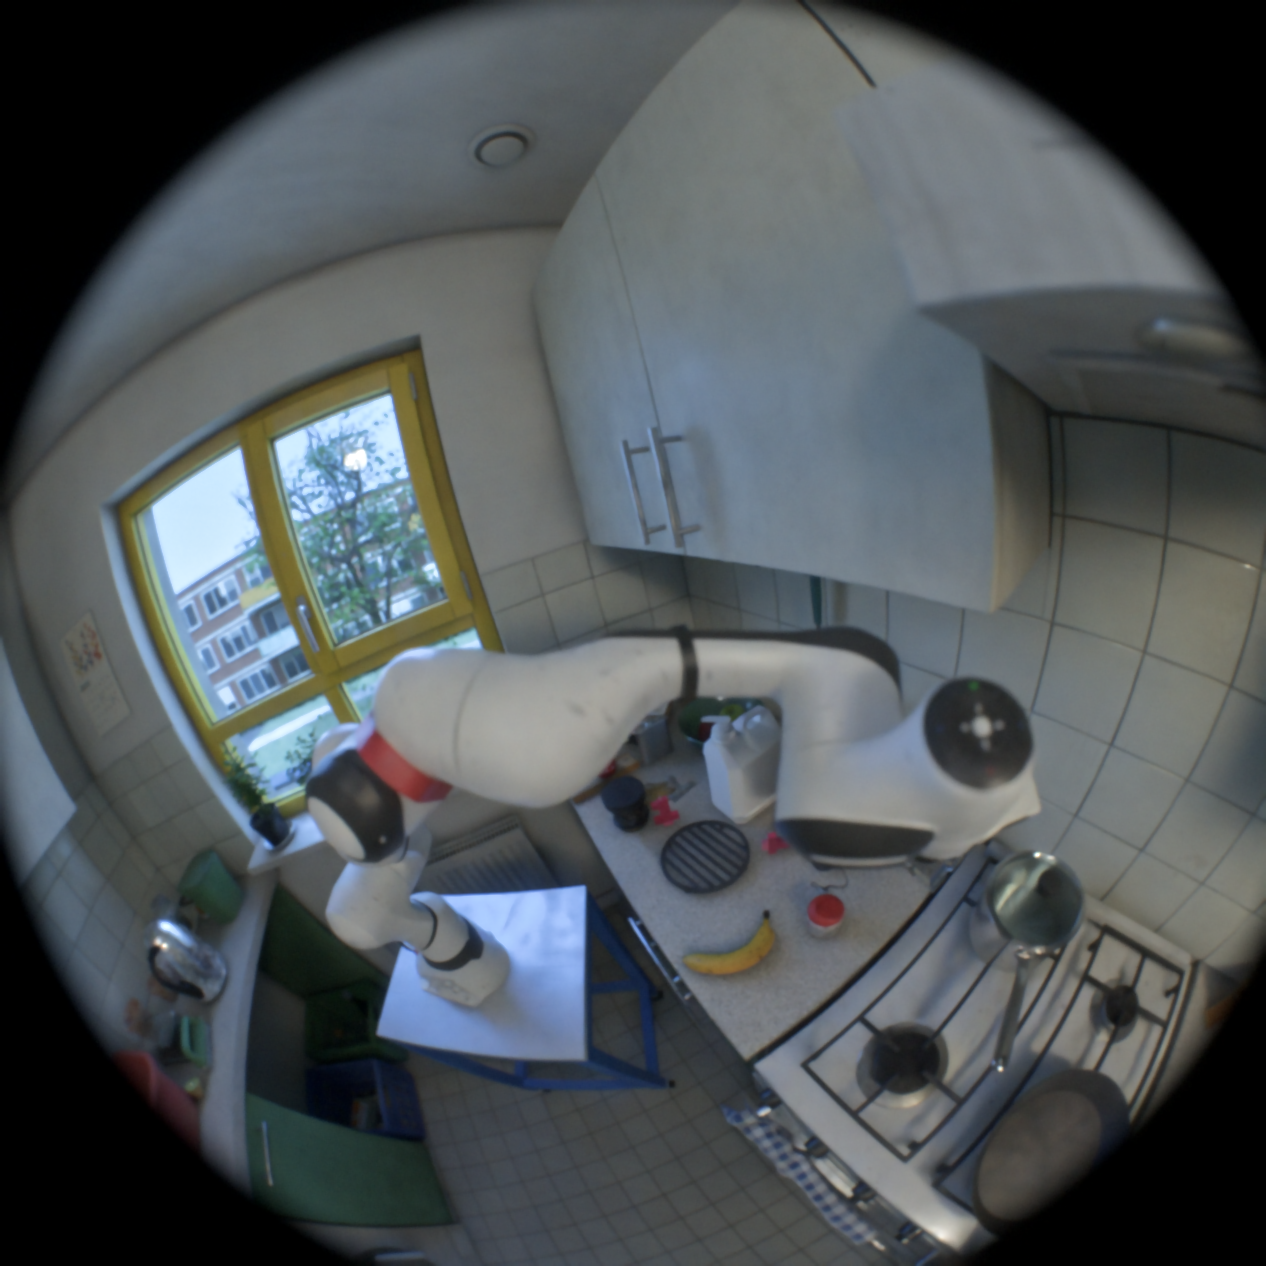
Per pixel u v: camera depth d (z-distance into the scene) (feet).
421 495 2.877
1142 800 0.829
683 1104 2.345
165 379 1.014
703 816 2.728
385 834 0.819
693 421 1.471
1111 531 0.829
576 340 1.983
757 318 0.955
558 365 2.351
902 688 2.200
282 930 2.632
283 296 1.412
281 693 2.673
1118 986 0.530
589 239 1.368
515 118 0.814
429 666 0.838
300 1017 2.542
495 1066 2.818
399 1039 1.397
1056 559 1.113
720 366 1.198
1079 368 0.294
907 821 0.617
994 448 0.597
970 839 0.678
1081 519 0.946
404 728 0.789
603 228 1.241
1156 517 0.614
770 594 3.041
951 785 0.509
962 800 0.501
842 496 1.041
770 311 0.902
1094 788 1.101
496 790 0.786
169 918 1.053
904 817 0.613
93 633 1.106
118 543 1.247
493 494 3.004
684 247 0.987
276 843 2.429
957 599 0.834
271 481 2.127
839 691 0.824
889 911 1.674
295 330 1.632
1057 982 0.829
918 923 1.552
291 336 1.636
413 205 1.341
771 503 1.312
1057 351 0.296
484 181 1.381
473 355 2.512
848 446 0.942
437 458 2.908
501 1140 1.894
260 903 2.094
